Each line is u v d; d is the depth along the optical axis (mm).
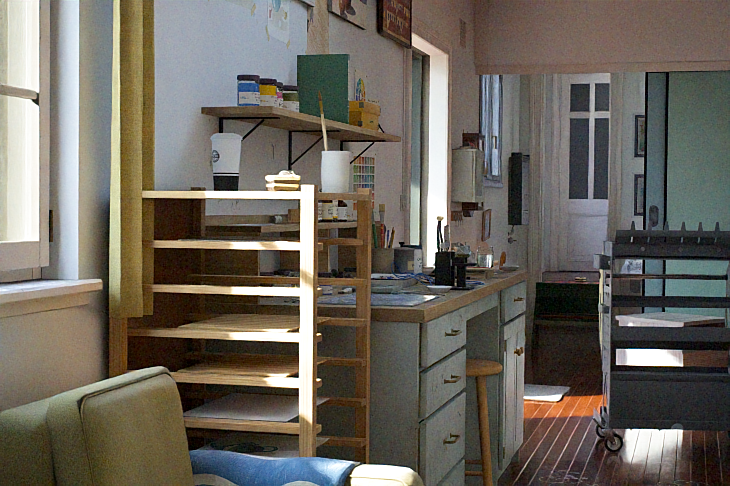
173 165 3608
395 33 6118
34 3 2979
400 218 6419
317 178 4991
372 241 5167
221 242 3124
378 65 5921
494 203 9445
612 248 5996
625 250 5982
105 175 3192
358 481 2796
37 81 2982
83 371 3094
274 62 4459
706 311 8221
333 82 4611
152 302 3208
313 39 4905
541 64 8399
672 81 8241
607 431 6012
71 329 3031
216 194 3087
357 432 3555
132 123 3123
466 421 5165
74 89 3049
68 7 3047
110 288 3118
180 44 3643
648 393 6004
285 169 4599
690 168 8225
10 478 2422
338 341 3672
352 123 4832
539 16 8362
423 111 7565
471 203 8089
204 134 3833
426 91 7557
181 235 3591
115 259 3104
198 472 2864
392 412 3635
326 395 3686
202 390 3666
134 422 2562
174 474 2728
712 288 8208
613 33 8239
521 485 5304
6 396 2748
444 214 7547
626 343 6014
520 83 10703
